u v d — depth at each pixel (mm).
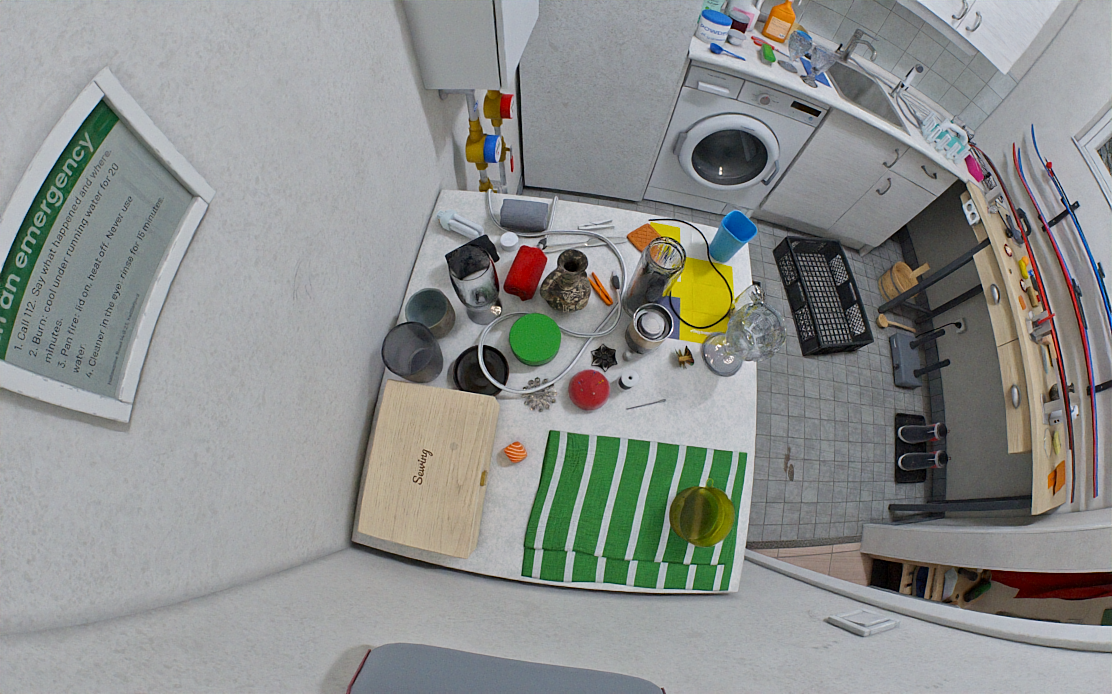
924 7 552
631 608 478
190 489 228
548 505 567
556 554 545
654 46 983
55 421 102
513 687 187
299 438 404
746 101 1131
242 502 298
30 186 60
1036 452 561
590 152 1530
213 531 251
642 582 530
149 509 179
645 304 592
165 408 205
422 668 191
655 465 588
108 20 64
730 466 586
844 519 1351
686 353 642
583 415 615
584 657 315
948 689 114
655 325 585
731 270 703
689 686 252
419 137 598
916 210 1274
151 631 131
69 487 107
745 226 641
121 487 154
